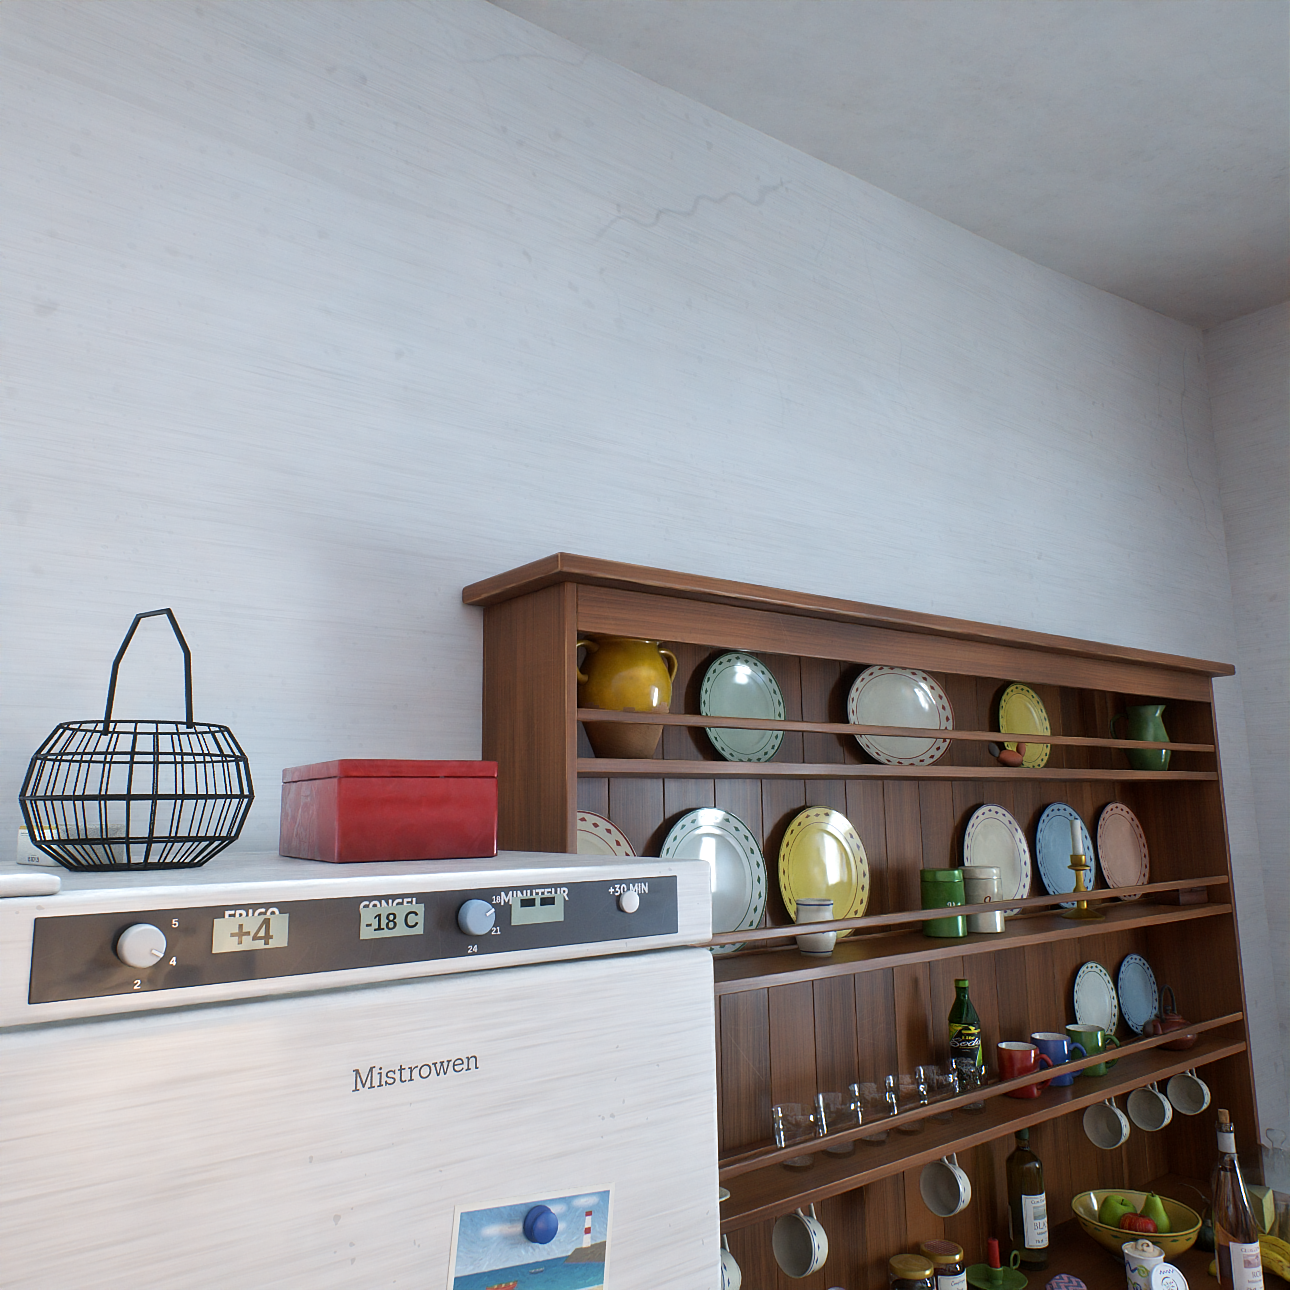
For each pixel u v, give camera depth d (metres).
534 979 0.830
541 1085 0.819
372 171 1.641
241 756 0.970
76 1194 0.618
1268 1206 2.264
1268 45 2.062
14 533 1.262
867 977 2.070
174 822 1.329
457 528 1.646
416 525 1.602
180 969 0.672
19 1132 0.605
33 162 1.334
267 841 1.397
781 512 2.121
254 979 0.700
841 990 2.019
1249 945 3.152
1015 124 2.275
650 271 1.987
